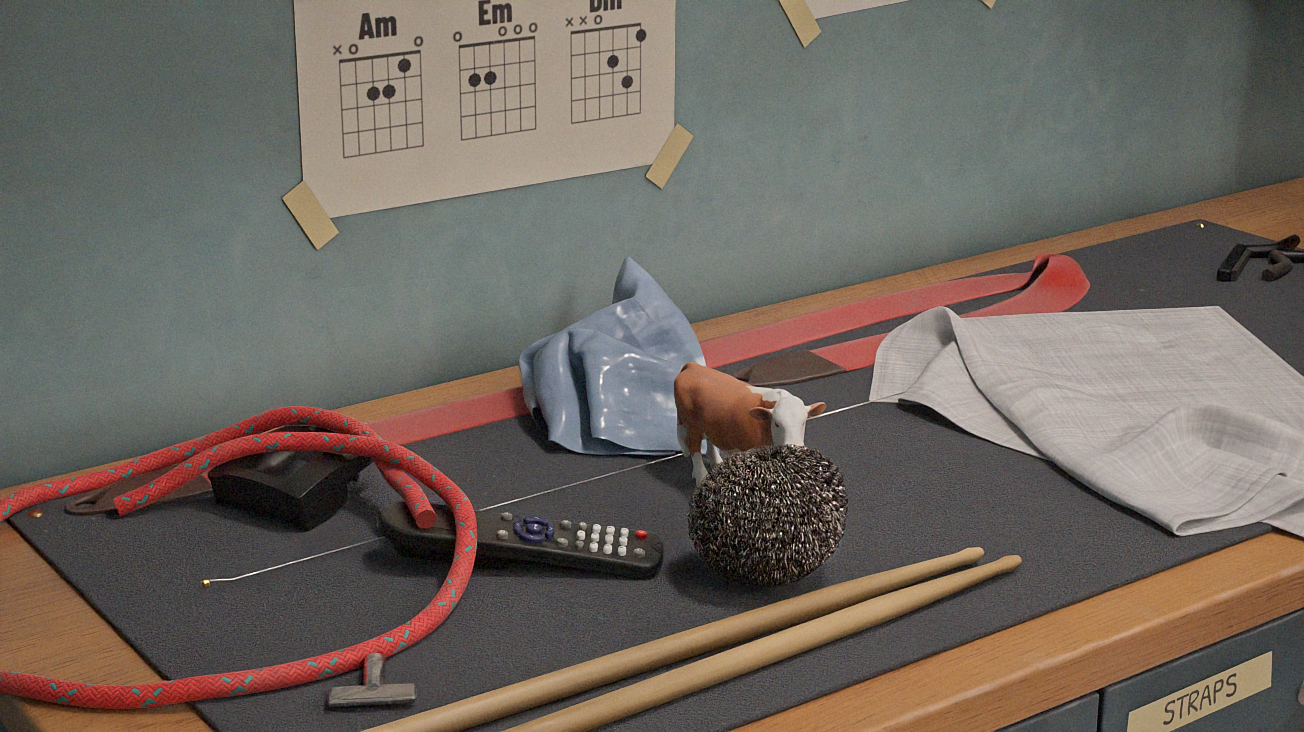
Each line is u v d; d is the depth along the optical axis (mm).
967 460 1343
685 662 1096
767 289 1653
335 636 1127
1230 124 1913
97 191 1315
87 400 1352
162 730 1044
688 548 1225
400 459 1245
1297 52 1937
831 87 1631
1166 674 1168
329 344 1442
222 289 1384
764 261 1643
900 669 1095
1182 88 1862
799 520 1138
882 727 1042
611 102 1516
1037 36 1742
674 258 1591
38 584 1198
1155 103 1848
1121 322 1578
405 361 1481
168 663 1100
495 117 1464
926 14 1666
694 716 1044
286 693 1069
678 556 1215
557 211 1518
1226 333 1558
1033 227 1805
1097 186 1836
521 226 1504
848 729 1039
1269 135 1949
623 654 1075
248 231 1382
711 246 1609
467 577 1152
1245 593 1182
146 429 1381
